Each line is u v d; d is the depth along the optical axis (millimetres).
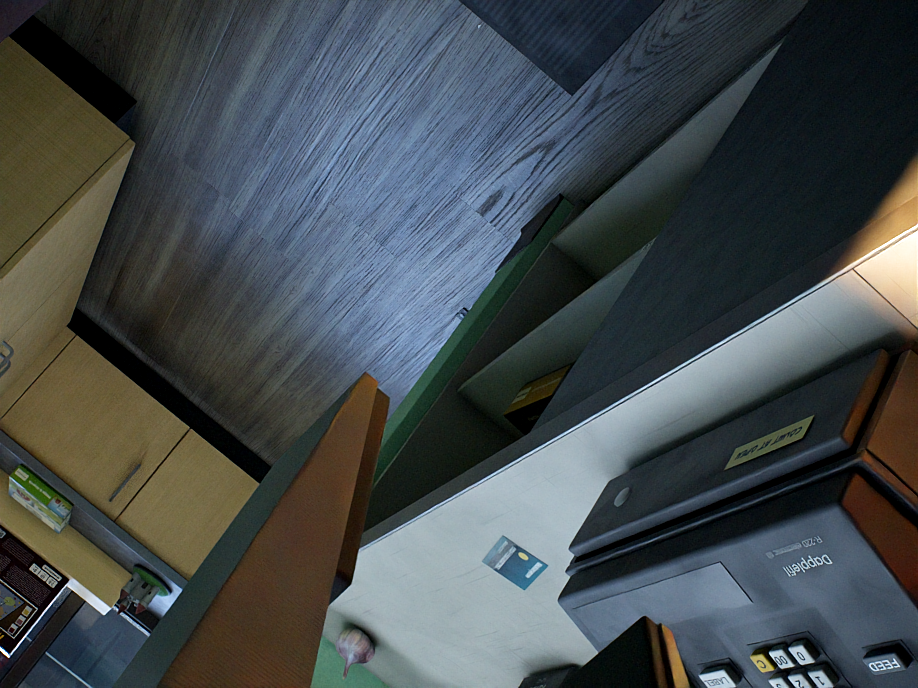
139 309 3639
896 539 700
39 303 3096
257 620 73
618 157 2124
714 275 997
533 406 1801
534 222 2350
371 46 2250
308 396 3453
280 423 3689
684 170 1890
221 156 2791
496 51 2092
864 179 832
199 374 3748
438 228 2554
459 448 1997
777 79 1343
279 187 2757
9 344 3124
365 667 1836
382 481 1928
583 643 1348
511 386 1925
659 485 920
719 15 1790
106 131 2737
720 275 981
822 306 773
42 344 3582
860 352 784
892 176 785
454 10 2072
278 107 2539
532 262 2201
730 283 940
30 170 2639
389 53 2238
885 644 728
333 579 83
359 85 2350
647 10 1848
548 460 1096
